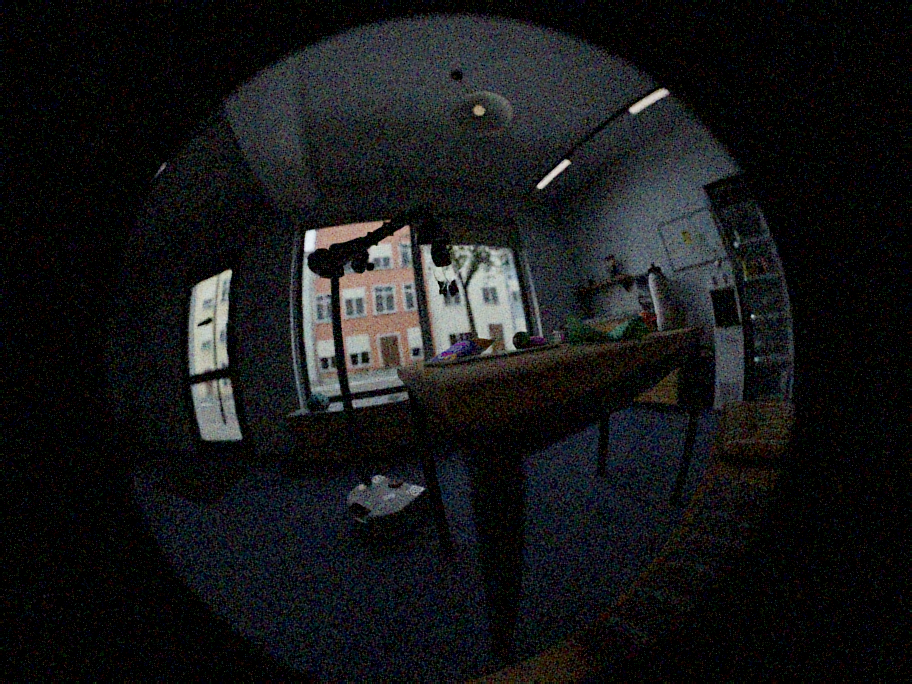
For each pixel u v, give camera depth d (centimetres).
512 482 15.9
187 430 111.2
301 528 71.2
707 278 78.5
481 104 60.2
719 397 78.9
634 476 76.8
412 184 199.4
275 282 158.5
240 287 144.4
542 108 87.8
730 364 67.9
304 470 139.5
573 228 245.6
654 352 20.7
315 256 74.3
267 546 50.0
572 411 19.1
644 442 102.4
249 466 129.4
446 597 41.4
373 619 29.6
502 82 64.1
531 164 174.8
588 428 155.1
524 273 247.9
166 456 80.3
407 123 110.1
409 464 151.8
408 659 15.1
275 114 38.1
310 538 65.5
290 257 162.5
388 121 103.0
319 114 68.9
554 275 252.6
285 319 163.2
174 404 104.0
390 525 72.2
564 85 51.6
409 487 94.2
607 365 16.7
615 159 129.7
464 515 87.9
